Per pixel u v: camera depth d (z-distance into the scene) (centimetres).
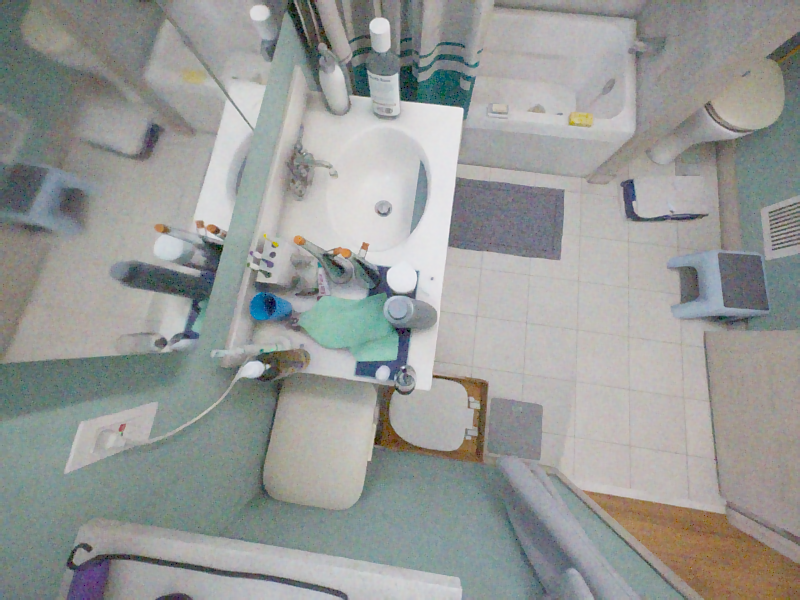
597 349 154.2
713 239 164.7
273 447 88.3
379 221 92.6
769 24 87.3
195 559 36.6
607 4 143.6
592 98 161.9
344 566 36.6
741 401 134.6
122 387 42.3
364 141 85.8
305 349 71.7
